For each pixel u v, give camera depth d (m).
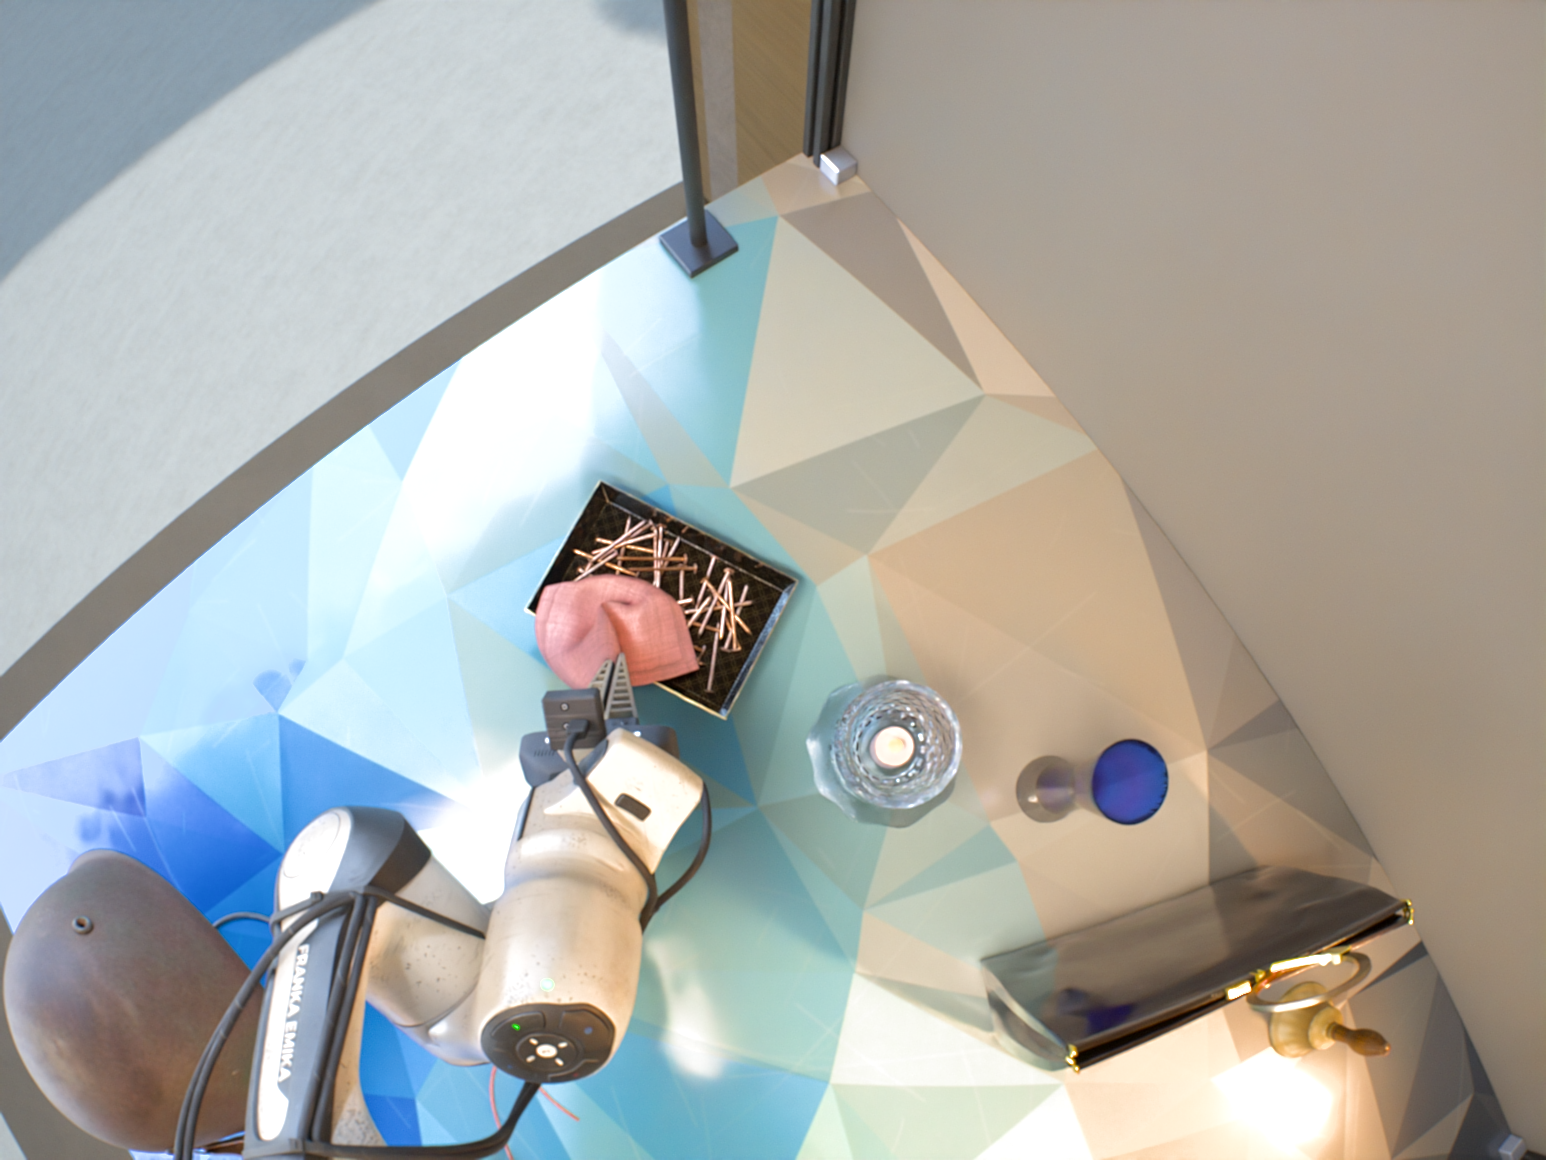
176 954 0.550
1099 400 0.839
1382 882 0.788
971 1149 0.740
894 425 0.899
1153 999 0.576
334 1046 0.357
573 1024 0.432
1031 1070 0.757
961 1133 0.744
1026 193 0.732
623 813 0.545
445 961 0.474
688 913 0.796
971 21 0.632
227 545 0.874
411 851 0.481
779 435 0.897
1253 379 0.623
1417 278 0.424
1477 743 0.572
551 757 0.629
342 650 0.849
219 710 0.835
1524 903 0.577
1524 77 0.274
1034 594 0.861
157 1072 0.482
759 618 0.851
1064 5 0.536
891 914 0.795
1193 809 0.812
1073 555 0.869
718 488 0.885
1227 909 0.691
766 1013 0.774
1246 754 0.823
